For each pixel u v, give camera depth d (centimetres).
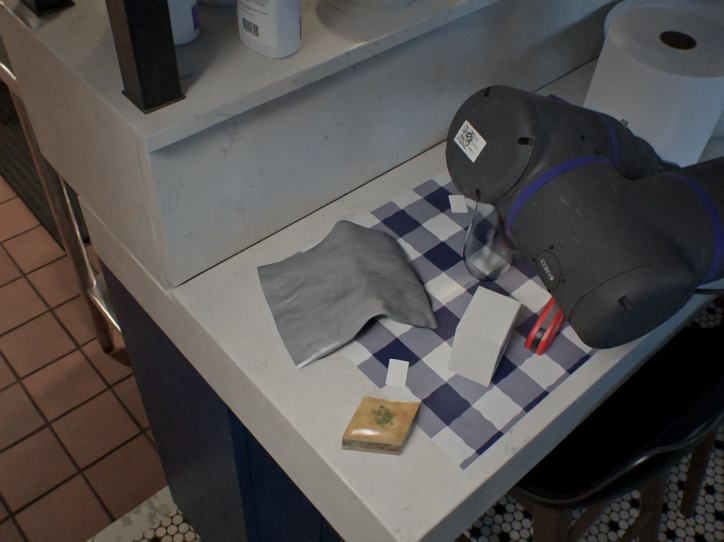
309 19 80.9
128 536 155.9
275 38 73.1
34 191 224.6
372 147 92.7
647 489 135.4
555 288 57.6
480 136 62.0
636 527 135.8
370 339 79.0
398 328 80.2
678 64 81.6
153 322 97.1
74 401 177.3
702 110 83.5
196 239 80.4
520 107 59.1
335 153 88.3
